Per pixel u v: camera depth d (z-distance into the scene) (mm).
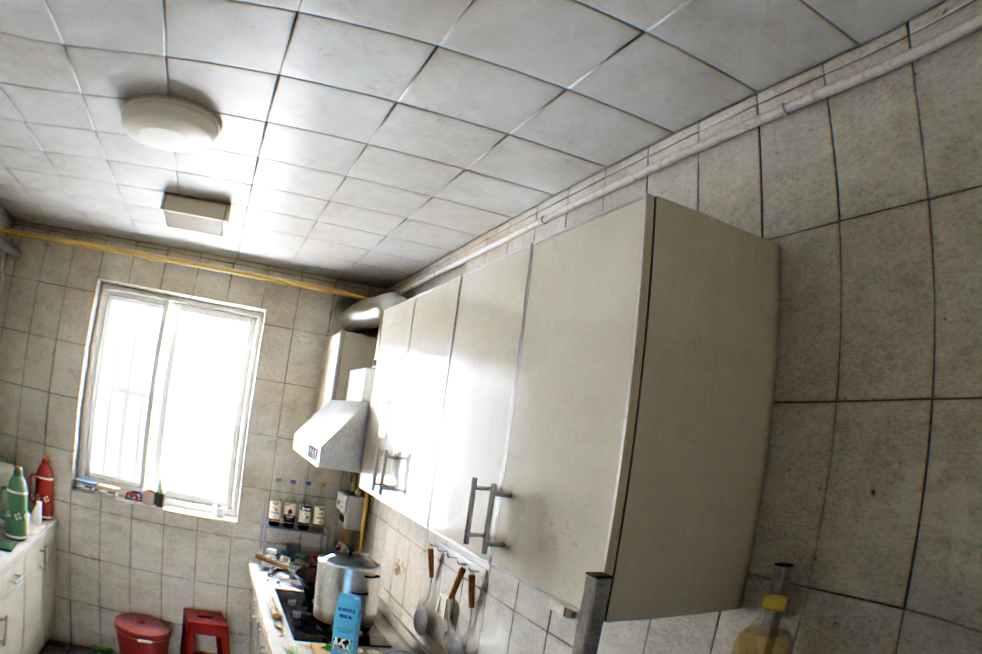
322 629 2437
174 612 3266
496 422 1356
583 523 988
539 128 1566
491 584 1952
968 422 661
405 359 2066
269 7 1121
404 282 3531
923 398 743
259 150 1920
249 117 1672
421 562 2561
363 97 1512
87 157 2020
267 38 1246
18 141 1837
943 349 718
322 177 2116
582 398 1061
